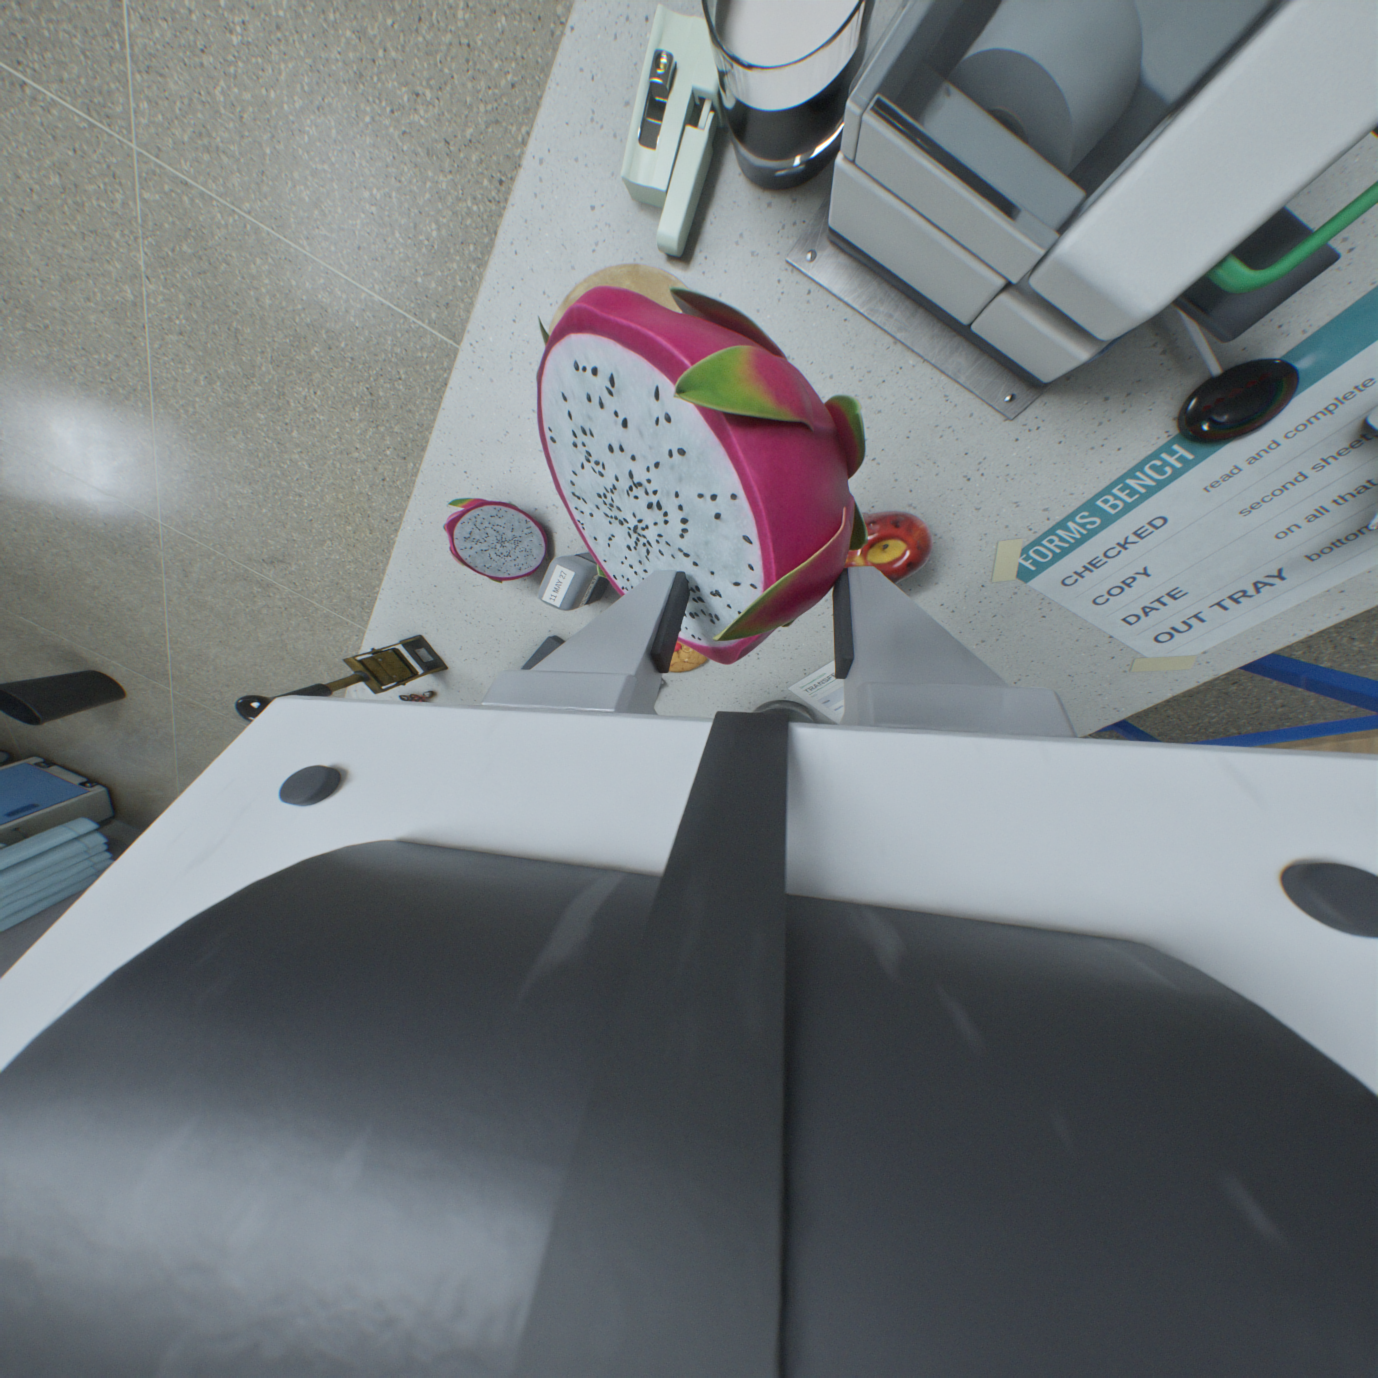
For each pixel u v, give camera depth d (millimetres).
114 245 998
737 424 62
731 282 311
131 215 957
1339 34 159
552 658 80
